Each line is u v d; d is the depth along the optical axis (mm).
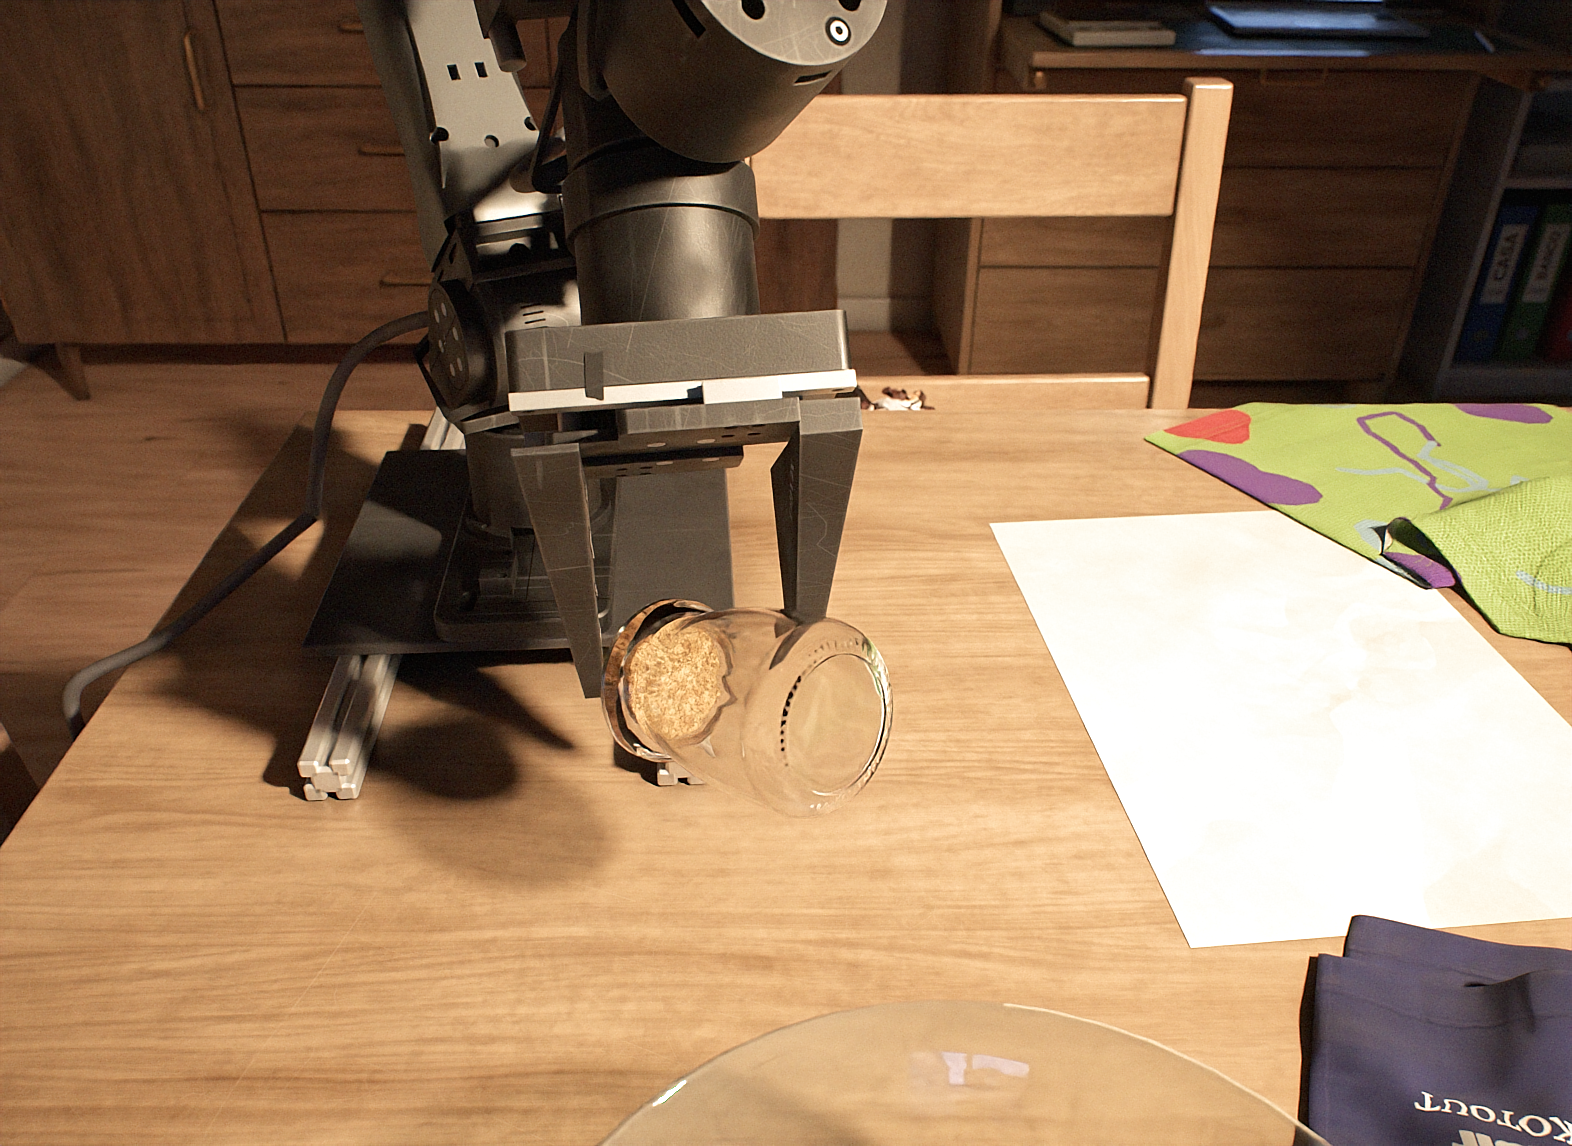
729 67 317
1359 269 2460
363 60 2211
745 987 423
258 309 2442
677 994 420
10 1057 396
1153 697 559
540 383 357
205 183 2311
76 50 2185
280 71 2216
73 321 2443
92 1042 401
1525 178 2435
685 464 415
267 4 2159
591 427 398
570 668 573
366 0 539
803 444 369
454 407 555
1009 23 2177
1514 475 740
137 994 417
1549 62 1979
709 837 482
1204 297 2479
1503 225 2514
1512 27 2543
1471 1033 402
